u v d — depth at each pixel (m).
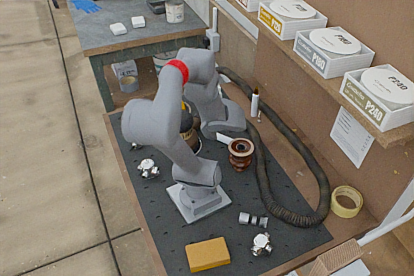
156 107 0.434
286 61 1.059
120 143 0.995
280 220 0.895
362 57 0.705
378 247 0.857
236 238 0.845
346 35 0.741
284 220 0.878
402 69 0.674
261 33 1.130
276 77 1.153
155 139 0.444
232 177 0.965
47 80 2.517
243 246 0.834
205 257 0.770
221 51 1.504
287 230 0.879
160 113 0.431
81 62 2.720
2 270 1.543
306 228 0.890
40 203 1.810
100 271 1.621
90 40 1.358
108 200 1.886
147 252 1.723
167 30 1.473
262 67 1.215
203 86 0.644
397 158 0.785
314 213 0.890
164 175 0.939
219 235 0.844
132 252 1.710
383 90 0.609
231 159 0.946
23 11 3.191
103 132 2.218
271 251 0.835
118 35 1.406
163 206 0.876
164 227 0.838
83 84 2.529
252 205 0.914
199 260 0.763
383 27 0.673
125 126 0.435
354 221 0.929
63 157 2.041
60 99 2.387
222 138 1.031
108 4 1.601
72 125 2.228
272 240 0.855
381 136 0.609
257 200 0.930
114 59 1.441
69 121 2.250
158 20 1.531
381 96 0.595
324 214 0.889
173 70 0.473
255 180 0.969
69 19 3.190
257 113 1.163
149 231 0.829
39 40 2.880
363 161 0.904
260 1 0.869
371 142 0.847
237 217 0.884
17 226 1.701
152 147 1.000
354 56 0.689
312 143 1.102
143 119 0.431
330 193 0.946
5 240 1.642
